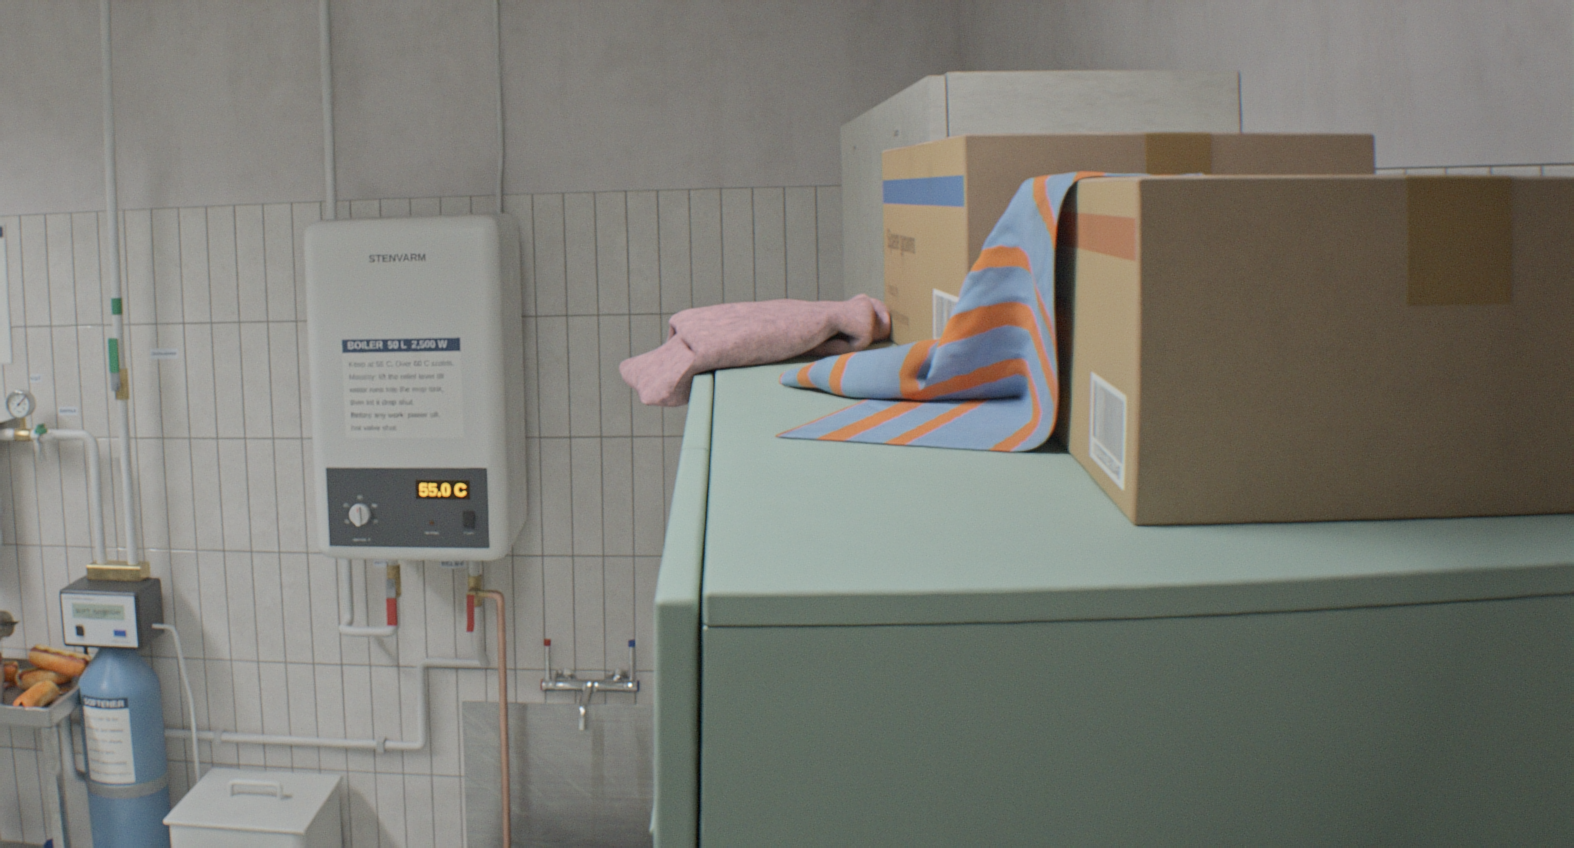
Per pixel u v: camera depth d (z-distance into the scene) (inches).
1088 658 17.27
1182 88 51.89
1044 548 19.19
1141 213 19.56
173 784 138.09
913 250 41.92
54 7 132.95
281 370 131.95
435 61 126.67
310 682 134.29
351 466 116.73
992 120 53.48
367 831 134.69
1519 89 30.24
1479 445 18.43
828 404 33.67
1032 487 23.21
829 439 28.65
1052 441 27.33
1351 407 18.95
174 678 136.92
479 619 125.42
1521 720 16.13
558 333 126.87
